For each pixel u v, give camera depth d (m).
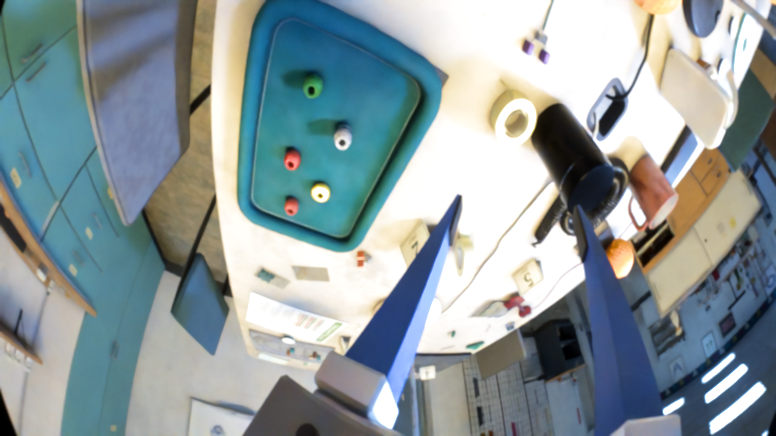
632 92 0.233
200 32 0.728
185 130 0.346
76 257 0.515
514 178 0.336
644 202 0.299
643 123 0.264
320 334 0.706
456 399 2.493
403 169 0.287
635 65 0.206
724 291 2.201
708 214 0.959
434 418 2.247
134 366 1.083
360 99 0.244
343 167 0.299
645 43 0.183
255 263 0.444
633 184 0.327
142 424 0.918
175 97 0.280
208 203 1.356
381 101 0.247
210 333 0.712
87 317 0.601
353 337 0.733
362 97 0.243
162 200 1.301
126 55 0.145
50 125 0.276
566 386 3.333
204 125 1.009
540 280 0.469
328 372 0.069
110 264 0.874
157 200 1.296
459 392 2.563
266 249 0.414
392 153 0.290
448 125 0.278
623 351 0.050
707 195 0.983
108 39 0.109
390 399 0.070
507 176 0.333
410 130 0.259
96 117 0.128
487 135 0.288
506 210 0.380
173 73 0.251
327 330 0.681
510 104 0.239
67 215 0.446
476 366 2.879
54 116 0.291
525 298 0.642
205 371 1.528
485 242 0.433
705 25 0.109
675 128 0.262
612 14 0.173
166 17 0.186
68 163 0.427
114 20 0.106
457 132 0.284
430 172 0.322
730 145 0.249
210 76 0.861
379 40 0.194
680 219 1.272
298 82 0.226
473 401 2.556
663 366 3.648
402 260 0.452
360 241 0.369
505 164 0.318
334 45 0.206
